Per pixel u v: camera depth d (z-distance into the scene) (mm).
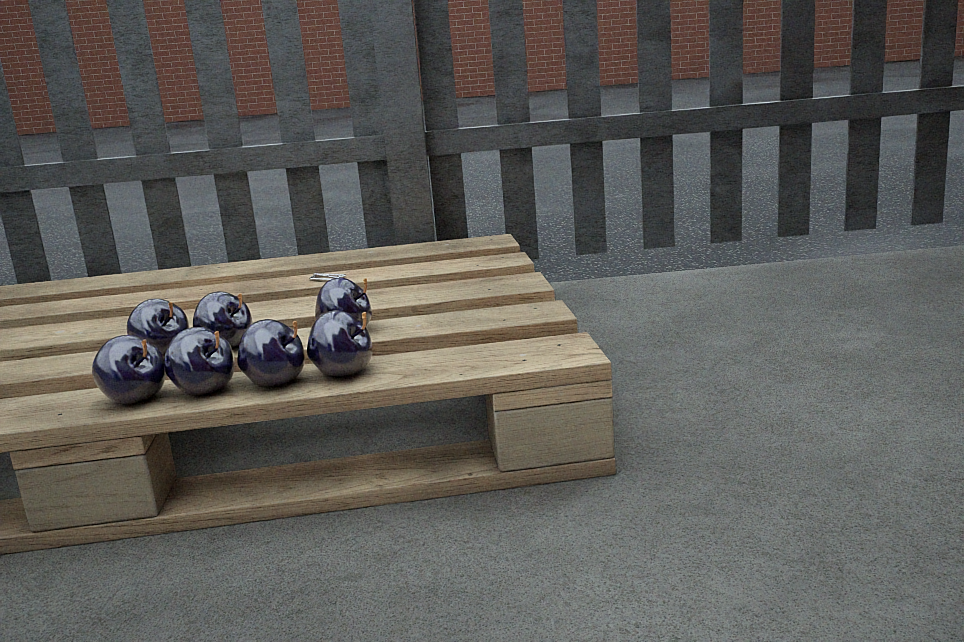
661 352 1435
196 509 991
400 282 1473
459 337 1155
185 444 1227
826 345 1404
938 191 1940
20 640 816
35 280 1891
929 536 861
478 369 1007
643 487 1003
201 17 1759
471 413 1252
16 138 1806
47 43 1757
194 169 1815
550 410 1003
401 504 1010
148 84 1790
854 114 1854
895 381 1241
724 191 1915
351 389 977
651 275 1915
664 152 1884
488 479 1018
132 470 962
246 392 995
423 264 1553
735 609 776
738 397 1231
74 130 1807
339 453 1157
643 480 1019
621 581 830
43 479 952
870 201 1939
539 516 959
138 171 1810
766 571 827
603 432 1019
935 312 1519
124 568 924
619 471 1045
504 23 1792
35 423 954
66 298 1569
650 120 1836
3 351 1245
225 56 1782
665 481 1012
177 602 855
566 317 1176
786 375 1295
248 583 878
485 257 1567
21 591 897
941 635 722
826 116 1853
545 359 1022
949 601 763
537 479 1026
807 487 973
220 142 1830
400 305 1301
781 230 1947
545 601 810
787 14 1816
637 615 779
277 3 1759
